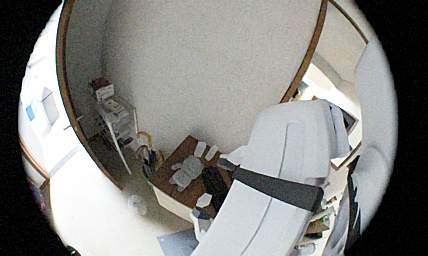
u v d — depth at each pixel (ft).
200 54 1.381
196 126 2.036
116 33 1.619
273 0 0.606
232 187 0.260
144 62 1.777
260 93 1.349
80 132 0.999
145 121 2.640
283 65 1.049
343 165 1.000
